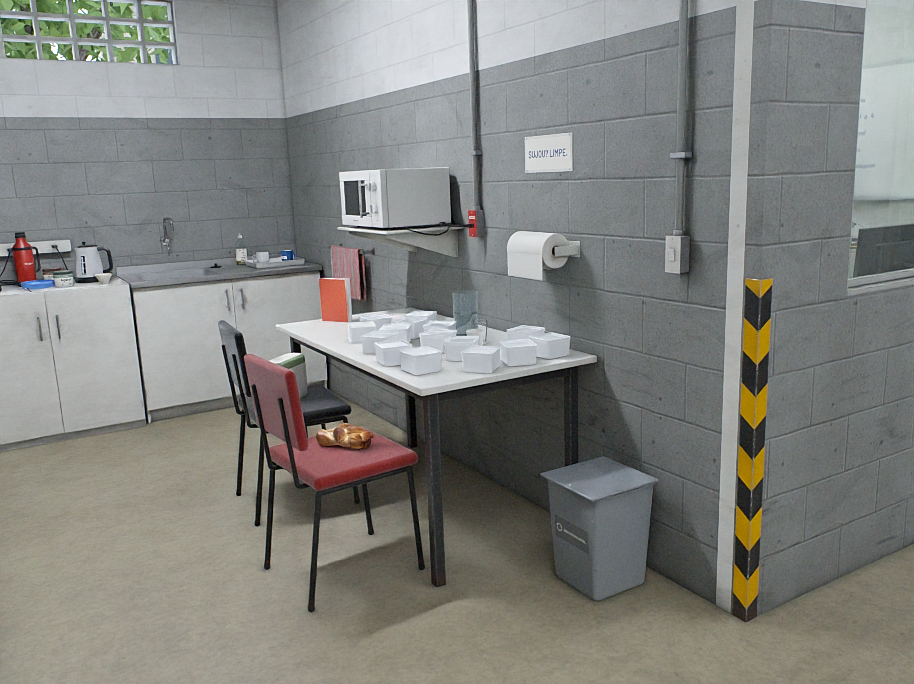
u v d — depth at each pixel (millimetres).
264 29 5324
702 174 2408
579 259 2966
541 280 2924
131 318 4652
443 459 4046
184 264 5289
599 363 2950
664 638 2433
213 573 2949
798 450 2507
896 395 2751
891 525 2873
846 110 2358
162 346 4804
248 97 5341
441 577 2791
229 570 2967
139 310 4702
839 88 2325
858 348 2587
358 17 4291
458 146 3593
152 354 4781
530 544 3083
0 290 4436
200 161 5247
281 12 5278
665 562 2790
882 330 2642
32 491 3826
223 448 4344
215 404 5086
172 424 4819
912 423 2835
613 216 2774
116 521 3443
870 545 2821
